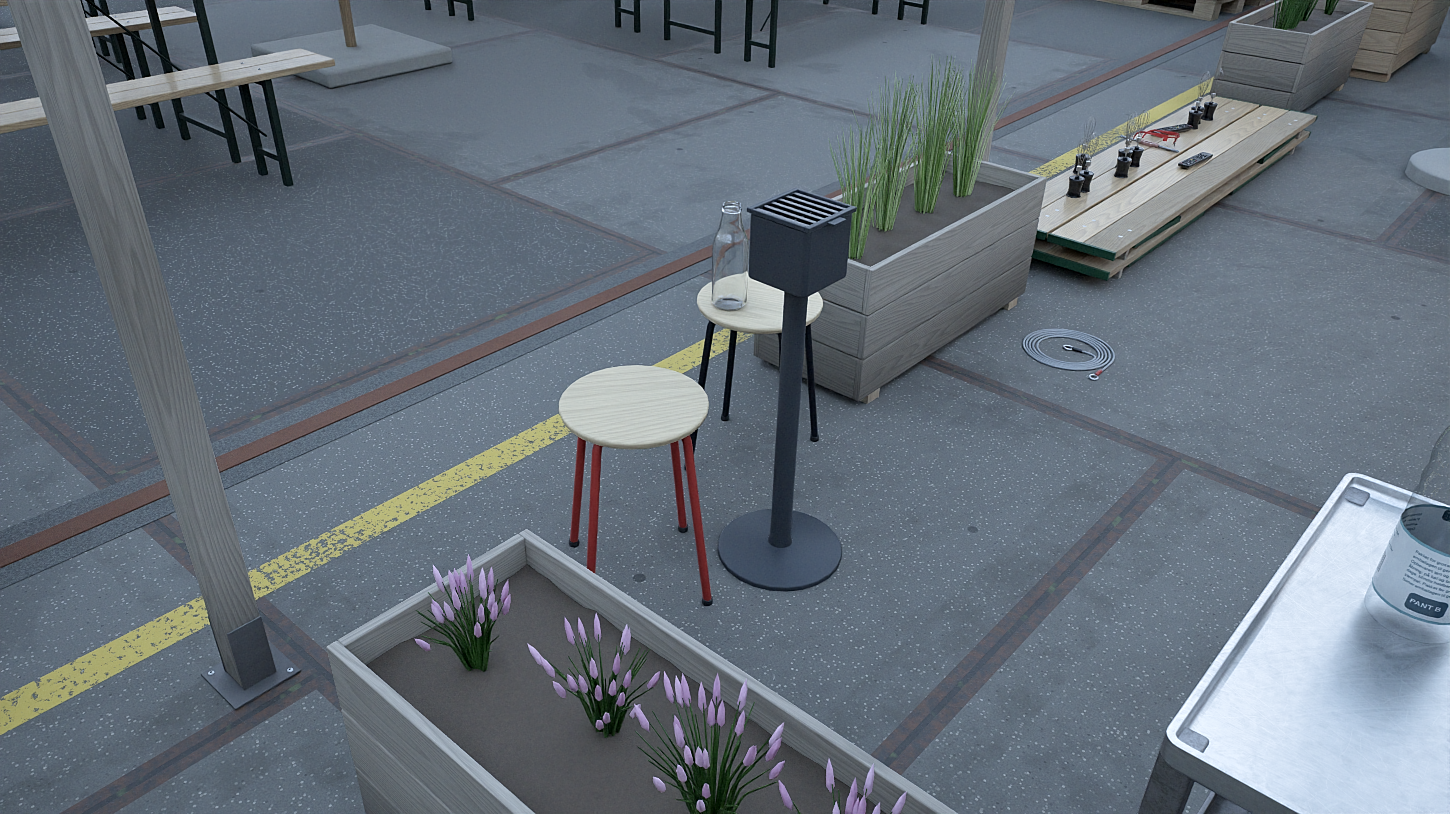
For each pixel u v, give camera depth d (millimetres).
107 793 1972
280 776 2006
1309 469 2918
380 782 1757
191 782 1993
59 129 1577
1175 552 2608
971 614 2408
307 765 2028
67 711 2131
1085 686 2234
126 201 1655
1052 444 2996
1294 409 3178
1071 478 2860
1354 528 928
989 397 3203
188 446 1884
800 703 2177
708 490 2782
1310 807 686
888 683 2228
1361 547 907
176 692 2175
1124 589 2491
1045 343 3496
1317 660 794
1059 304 3740
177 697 2164
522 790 1524
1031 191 3466
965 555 2581
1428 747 729
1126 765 2066
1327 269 4023
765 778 1547
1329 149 5195
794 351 2261
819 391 3213
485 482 2792
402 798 1713
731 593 2450
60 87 1534
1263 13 5751
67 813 1936
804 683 2222
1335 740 732
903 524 2678
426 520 2654
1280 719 746
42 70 1526
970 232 3245
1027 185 3454
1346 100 5895
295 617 2360
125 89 4031
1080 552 2600
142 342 1755
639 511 2701
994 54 3546
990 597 2457
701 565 2362
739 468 2868
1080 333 3552
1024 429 3058
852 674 2247
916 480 2838
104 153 1608
